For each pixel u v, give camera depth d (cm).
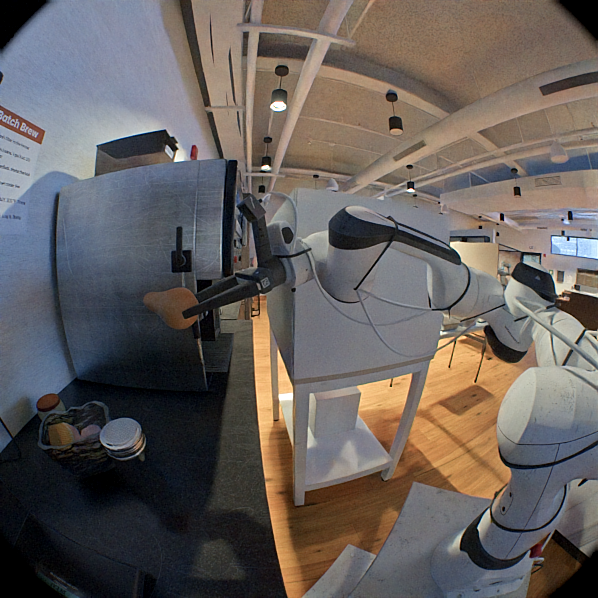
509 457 10.5
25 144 14.1
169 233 44.5
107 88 36.5
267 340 336.2
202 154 208.2
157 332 47.5
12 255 20.2
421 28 79.4
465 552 10.1
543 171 224.9
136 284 44.4
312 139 349.6
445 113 174.7
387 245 32.8
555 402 8.4
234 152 281.3
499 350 33.1
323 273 42.4
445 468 97.5
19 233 21.6
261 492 26.7
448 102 176.7
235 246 51.8
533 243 549.9
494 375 198.2
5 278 18.3
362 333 70.5
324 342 67.6
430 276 38.6
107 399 40.8
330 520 75.6
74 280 39.0
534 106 66.3
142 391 48.8
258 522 20.8
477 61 90.5
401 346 76.1
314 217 60.2
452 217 742.8
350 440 113.0
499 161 221.2
